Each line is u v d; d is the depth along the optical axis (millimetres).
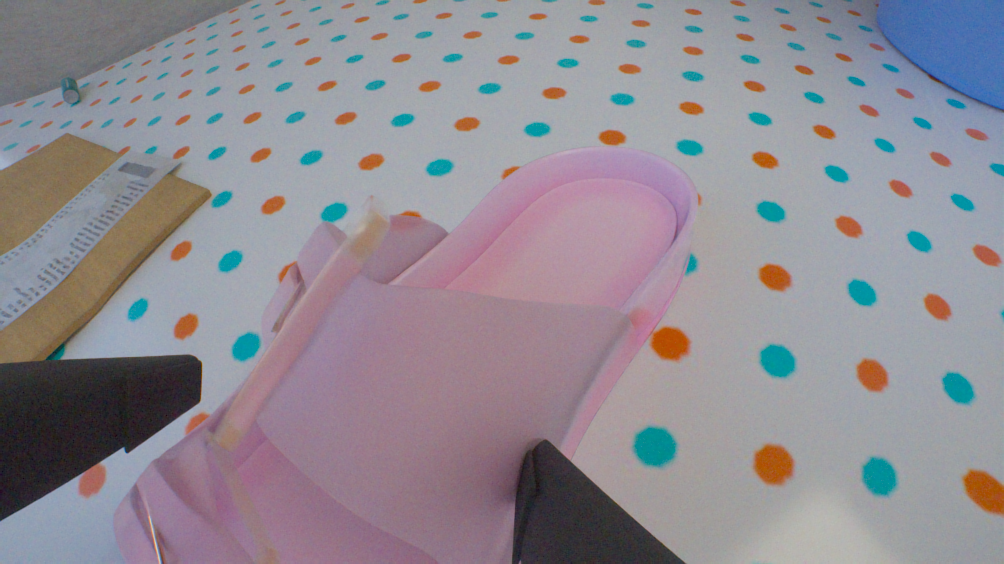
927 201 192
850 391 141
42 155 302
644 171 187
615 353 133
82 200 248
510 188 177
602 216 182
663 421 144
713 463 134
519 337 82
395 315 72
